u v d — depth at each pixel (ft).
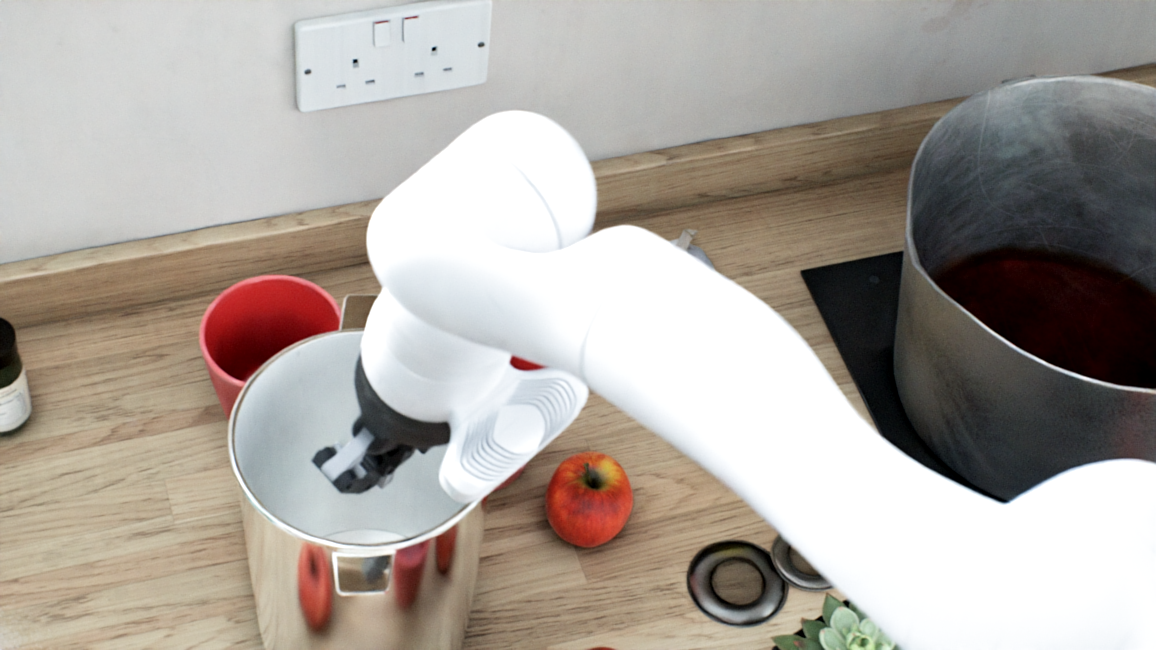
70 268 5.143
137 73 4.793
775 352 2.641
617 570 4.951
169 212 5.190
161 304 5.344
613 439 5.196
